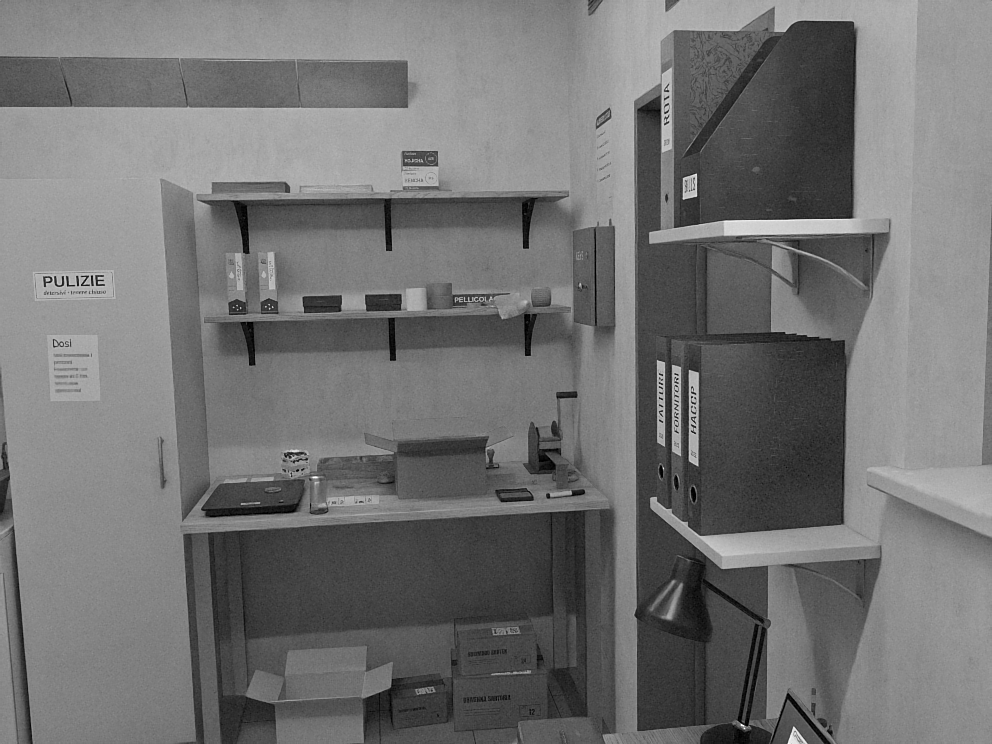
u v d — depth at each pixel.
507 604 3.652
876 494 1.406
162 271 2.847
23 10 3.165
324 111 3.343
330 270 3.409
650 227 2.634
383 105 3.364
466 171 3.440
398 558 3.568
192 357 3.192
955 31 1.266
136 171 3.275
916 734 1.323
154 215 2.825
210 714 2.876
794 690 1.718
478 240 3.475
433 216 3.441
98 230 2.807
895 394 1.344
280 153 3.338
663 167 1.584
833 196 1.427
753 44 1.526
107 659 2.955
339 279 3.418
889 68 1.328
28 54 3.182
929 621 1.281
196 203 3.316
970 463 1.343
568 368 3.580
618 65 2.762
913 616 1.319
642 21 2.506
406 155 3.237
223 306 3.369
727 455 1.449
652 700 2.798
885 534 1.385
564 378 3.582
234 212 3.338
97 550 2.912
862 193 1.414
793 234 1.319
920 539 1.295
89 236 2.805
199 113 3.283
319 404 3.458
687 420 1.521
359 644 3.583
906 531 1.329
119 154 3.260
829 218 1.430
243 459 3.441
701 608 1.509
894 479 1.277
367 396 3.481
